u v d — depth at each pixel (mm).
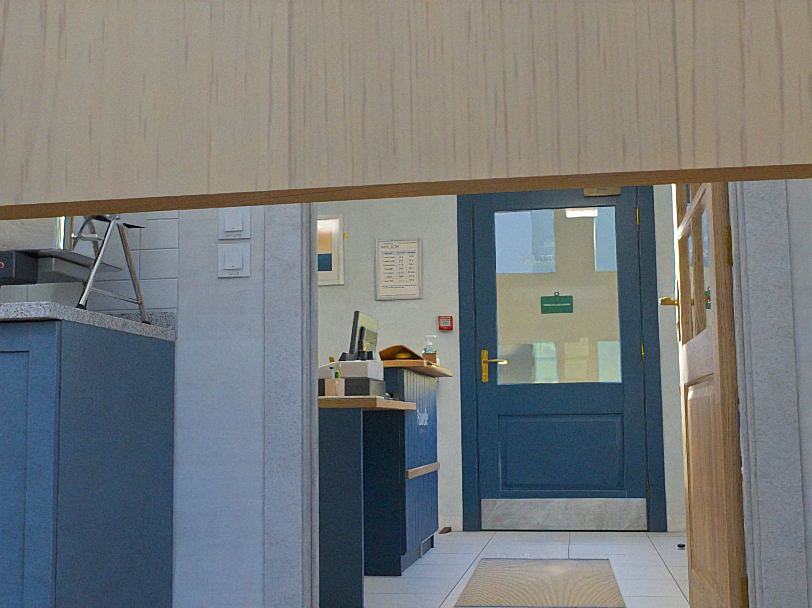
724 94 153
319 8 156
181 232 2729
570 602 4012
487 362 6814
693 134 153
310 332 2697
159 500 2551
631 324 6753
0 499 2064
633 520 6625
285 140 153
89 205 152
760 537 2426
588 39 156
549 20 156
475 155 155
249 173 152
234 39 154
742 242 2505
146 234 2736
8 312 2056
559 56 156
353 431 4027
